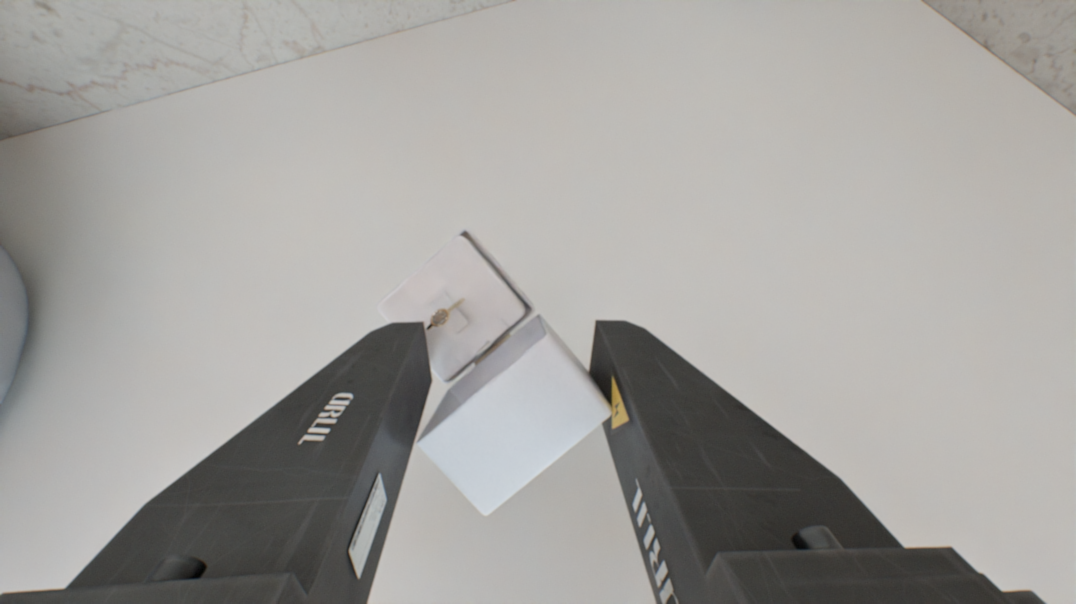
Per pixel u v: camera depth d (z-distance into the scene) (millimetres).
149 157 285
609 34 314
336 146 279
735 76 286
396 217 251
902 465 178
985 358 195
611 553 170
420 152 273
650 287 221
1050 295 207
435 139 277
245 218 257
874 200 237
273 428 71
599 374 107
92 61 278
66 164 287
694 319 212
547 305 220
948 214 230
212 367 216
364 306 226
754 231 232
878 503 173
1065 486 171
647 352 97
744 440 70
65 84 284
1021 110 259
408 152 273
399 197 257
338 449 66
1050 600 156
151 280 241
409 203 255
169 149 287
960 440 181
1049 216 226
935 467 177
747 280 220
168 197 268
